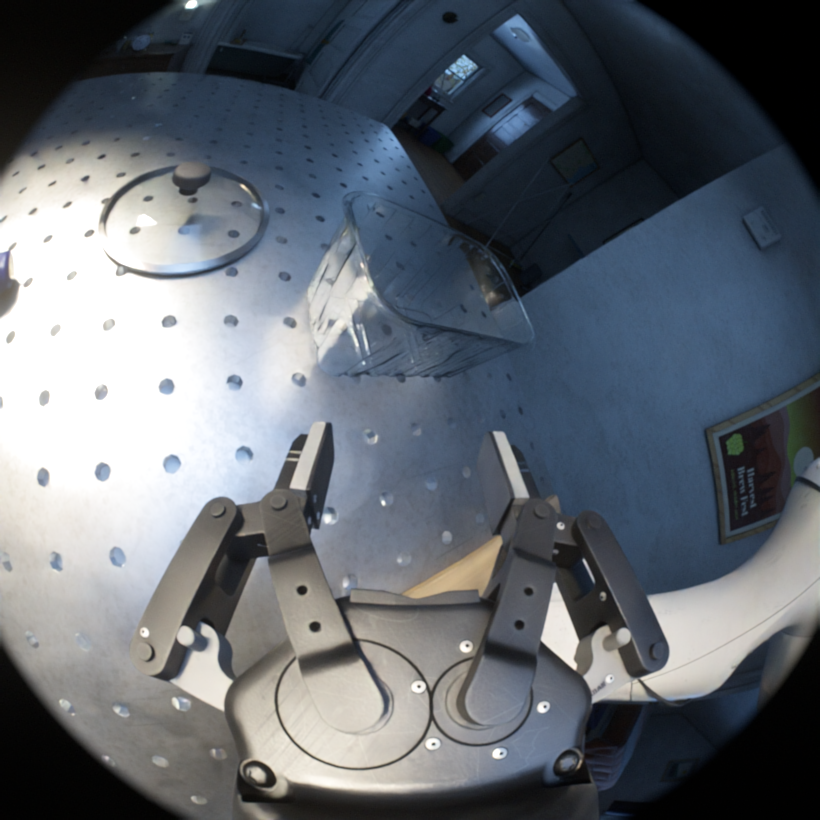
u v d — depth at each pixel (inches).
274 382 8.21
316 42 67.48
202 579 2.19
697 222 21.41
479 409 13.59
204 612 2.12
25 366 3.22
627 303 32.98
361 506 8.56
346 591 7.29
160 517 5.15
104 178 5.16
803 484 2.67
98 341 5.04
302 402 8.56
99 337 5.08
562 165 88.06
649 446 32.66
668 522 29.88
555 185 101.01
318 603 2.09
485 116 133.44
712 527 24.11
